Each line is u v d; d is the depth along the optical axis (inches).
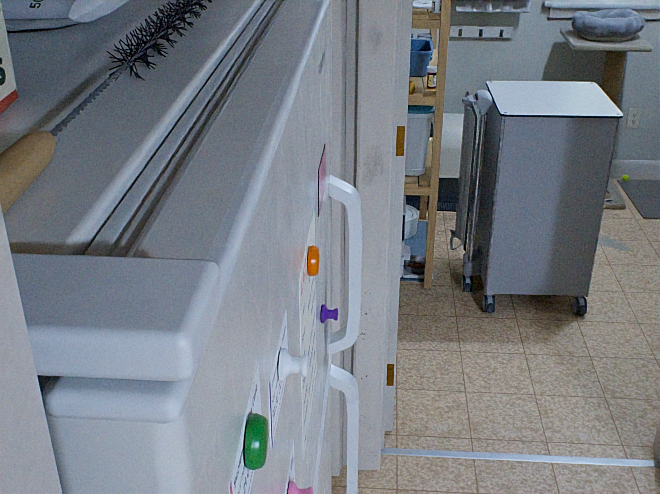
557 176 120.68
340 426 96.72
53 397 10.59
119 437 10.76
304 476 30.28
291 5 32.84
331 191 39.06
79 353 10.34
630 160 180.00
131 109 20.64
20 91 22.05
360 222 39.73
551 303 134.76
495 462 101.37
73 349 10.32
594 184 121.01
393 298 96.15
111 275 11.52
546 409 110.48
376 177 81.61
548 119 116.59
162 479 11.10
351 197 39.13
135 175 17.55
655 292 137.82
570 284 129.29
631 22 151.40
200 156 18.05
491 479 98.75
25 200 15.69
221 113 20.71
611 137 117.43
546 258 127.28
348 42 76.05
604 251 150.99
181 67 24.15
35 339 10.31
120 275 11.52
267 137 19.14
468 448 103.65
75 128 19.37
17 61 24.82
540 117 116.51
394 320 97.61
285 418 23.20
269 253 18.73
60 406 10.58
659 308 133.29
